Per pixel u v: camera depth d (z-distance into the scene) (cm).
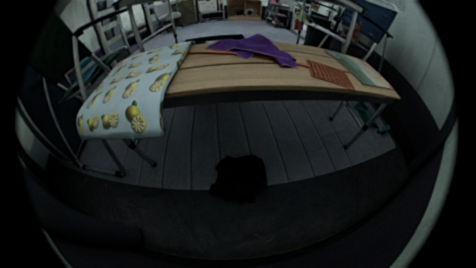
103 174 49.8
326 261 15.0
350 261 9.5
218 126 70.1
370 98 26.3
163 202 46.0
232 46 31.7
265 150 61.2
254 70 25.9
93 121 19.0
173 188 50.1
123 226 27.0
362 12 29.4
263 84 22.8
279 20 246.9
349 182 47.8
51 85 22.4
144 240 33.9
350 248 15.1
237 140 64.8
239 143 63.7
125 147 61.7
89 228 12.2
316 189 48.4
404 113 48.8
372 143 59.6
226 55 31.0
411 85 36.5
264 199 47.8
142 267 14.6
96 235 13.2
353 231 25.8
